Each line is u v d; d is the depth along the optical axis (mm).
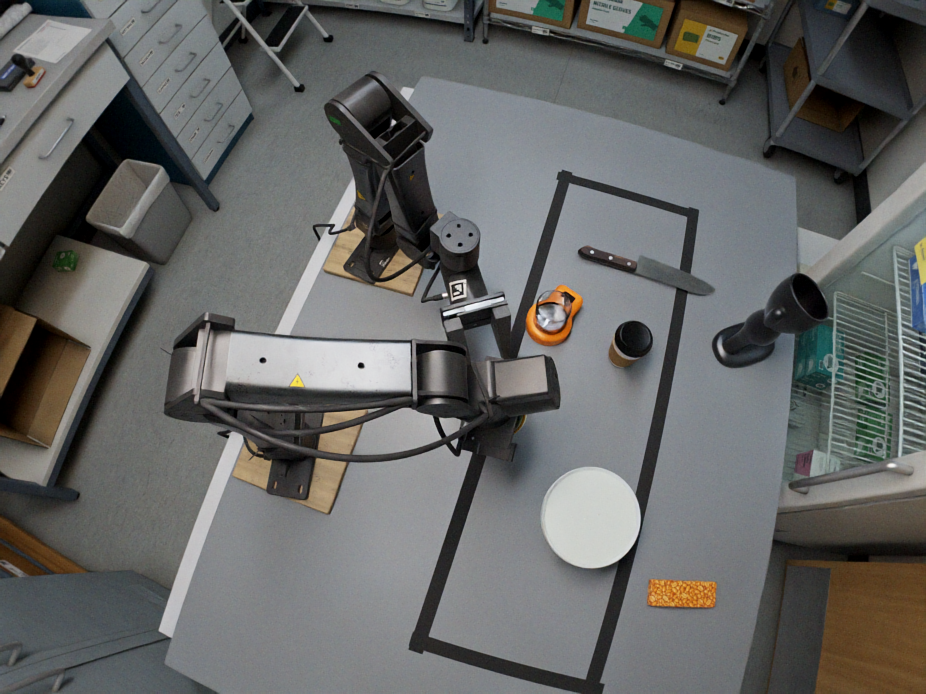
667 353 914
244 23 1773
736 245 1002
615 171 1065
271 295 1733
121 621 948
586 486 755
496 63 2171
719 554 784
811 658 1121
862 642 962
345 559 780
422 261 801
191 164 1627
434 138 1094
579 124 1115
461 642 736
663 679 711
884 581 962
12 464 1293
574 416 870
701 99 2118
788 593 1336
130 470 1497
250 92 2115
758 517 805
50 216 1587
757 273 979
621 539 725
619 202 1035
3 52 1008
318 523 800
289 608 748
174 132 1592
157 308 1713
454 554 786
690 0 1811
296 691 699
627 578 772
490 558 785
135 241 1574
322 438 838
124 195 1639
